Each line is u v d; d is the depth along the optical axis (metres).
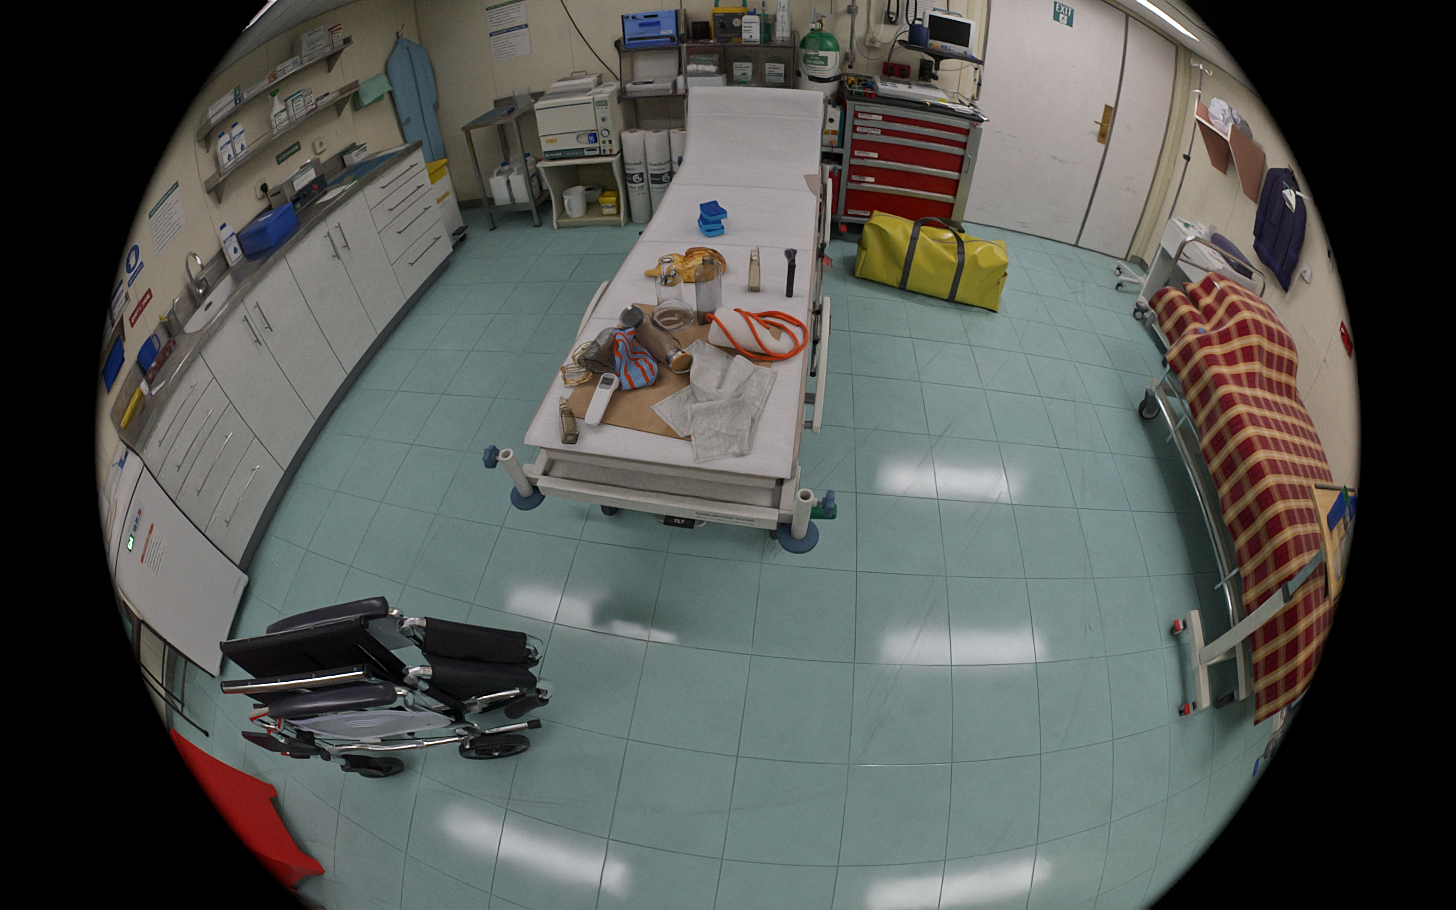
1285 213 1.073
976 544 1.551
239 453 1.374
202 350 1.112
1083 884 0.736
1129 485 1.664
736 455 1.064
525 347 2.246
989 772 1.073
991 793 1.030
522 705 0.941
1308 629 0.558
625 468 1.151
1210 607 1.259
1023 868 0.848
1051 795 0.986
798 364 1.248
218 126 1.005
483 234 3.091
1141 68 1.775
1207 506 1.331
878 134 2.304
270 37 0.974
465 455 1.835
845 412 1.941
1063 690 1.195
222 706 1.003
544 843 0.982
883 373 2.081
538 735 1.189
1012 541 1.549
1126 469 1.716
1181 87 1.698
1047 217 2.897
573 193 2.986
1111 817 0.874
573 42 2.443
